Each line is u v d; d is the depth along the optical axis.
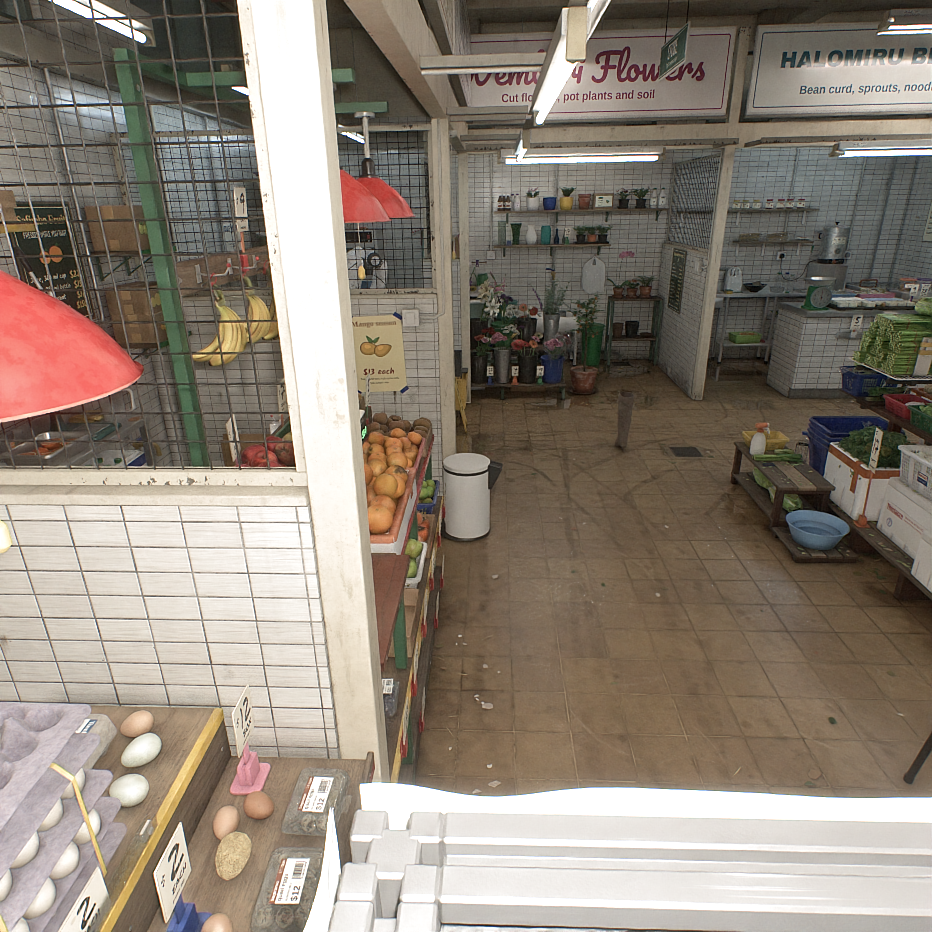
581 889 0.249
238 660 1.179
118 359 0.708
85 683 1.219
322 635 1.148
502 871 0.256
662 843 0.266
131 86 1.337
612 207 6.723
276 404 3.629
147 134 1.391
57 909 0.845
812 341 5.711
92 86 3.036
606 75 4.961
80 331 0.676
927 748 1.958
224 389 3.610
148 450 2.979
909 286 5.878
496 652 2.653
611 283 7.215
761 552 3.365
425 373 3.517
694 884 0.250
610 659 2.601
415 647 1.917
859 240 6.918
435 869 0.257
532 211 6.764
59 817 0.840
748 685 2.448
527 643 2.704
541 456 4.692
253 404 3.636
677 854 0.267
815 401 5.837
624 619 2.847
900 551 3.065
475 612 2.916
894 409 3.390
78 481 1.095
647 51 4.887
